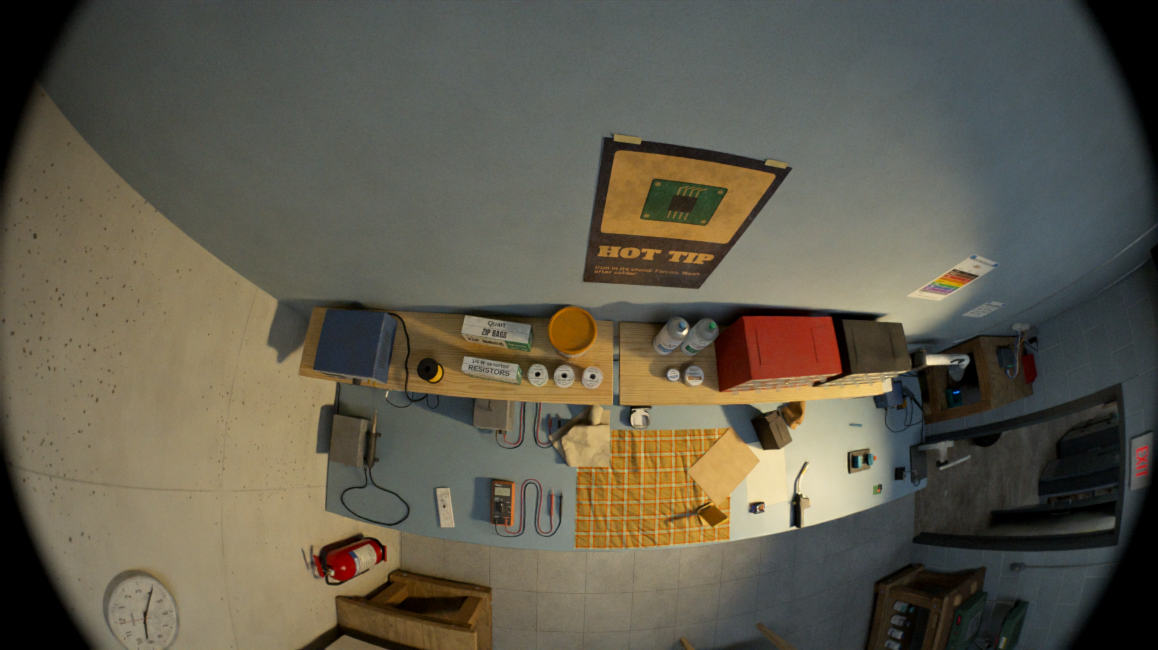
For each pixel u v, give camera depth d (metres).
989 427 1.371
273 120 0.332
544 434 1.361
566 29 0.281
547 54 0.309
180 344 0.547
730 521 1.247
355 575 1.088
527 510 1.245
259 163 0.402
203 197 0.441
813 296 0.840
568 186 0.517
